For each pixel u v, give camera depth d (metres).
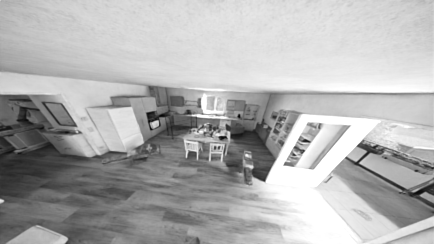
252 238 1.336
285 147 1.715
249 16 0.163
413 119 1.045
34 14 0.191
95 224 1.376
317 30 0.186
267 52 0.292
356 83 0.695
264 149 3.584
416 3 0.125
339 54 0.276
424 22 0.153
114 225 1.378
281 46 0.253
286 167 1.950
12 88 1.518
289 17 0.160
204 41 0.252
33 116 2.888
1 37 0.304
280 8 0.145
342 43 0.223
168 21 0.187
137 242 1.239
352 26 0.170
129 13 0.173
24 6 0.172
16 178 1.952
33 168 2.201
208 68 0.531
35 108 2.807
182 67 0.545
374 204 1.885
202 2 0.143
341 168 2.832
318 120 1.437
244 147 3.635
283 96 3.606
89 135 2.456
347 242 1.355
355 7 0.136
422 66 0.324
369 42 0.213
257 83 1.049
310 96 2.409
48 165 2.306
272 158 3.091
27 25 0.230
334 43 0.225
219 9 0.153
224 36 0.224
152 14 0.172
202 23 0.186
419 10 0.134
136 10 0.165
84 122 2.345
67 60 0.551
